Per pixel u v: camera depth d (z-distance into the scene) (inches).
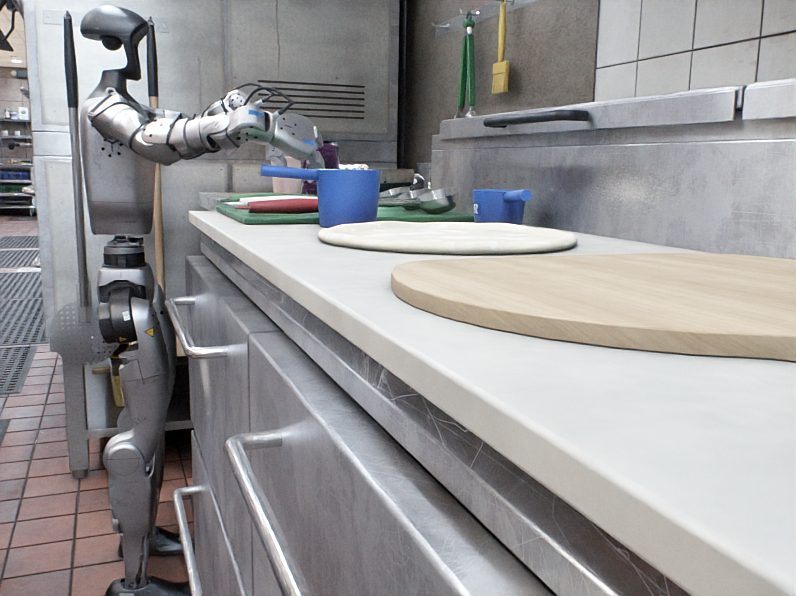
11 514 85.05
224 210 48.87
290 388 22.43
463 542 13.16
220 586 42.01
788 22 46.25
